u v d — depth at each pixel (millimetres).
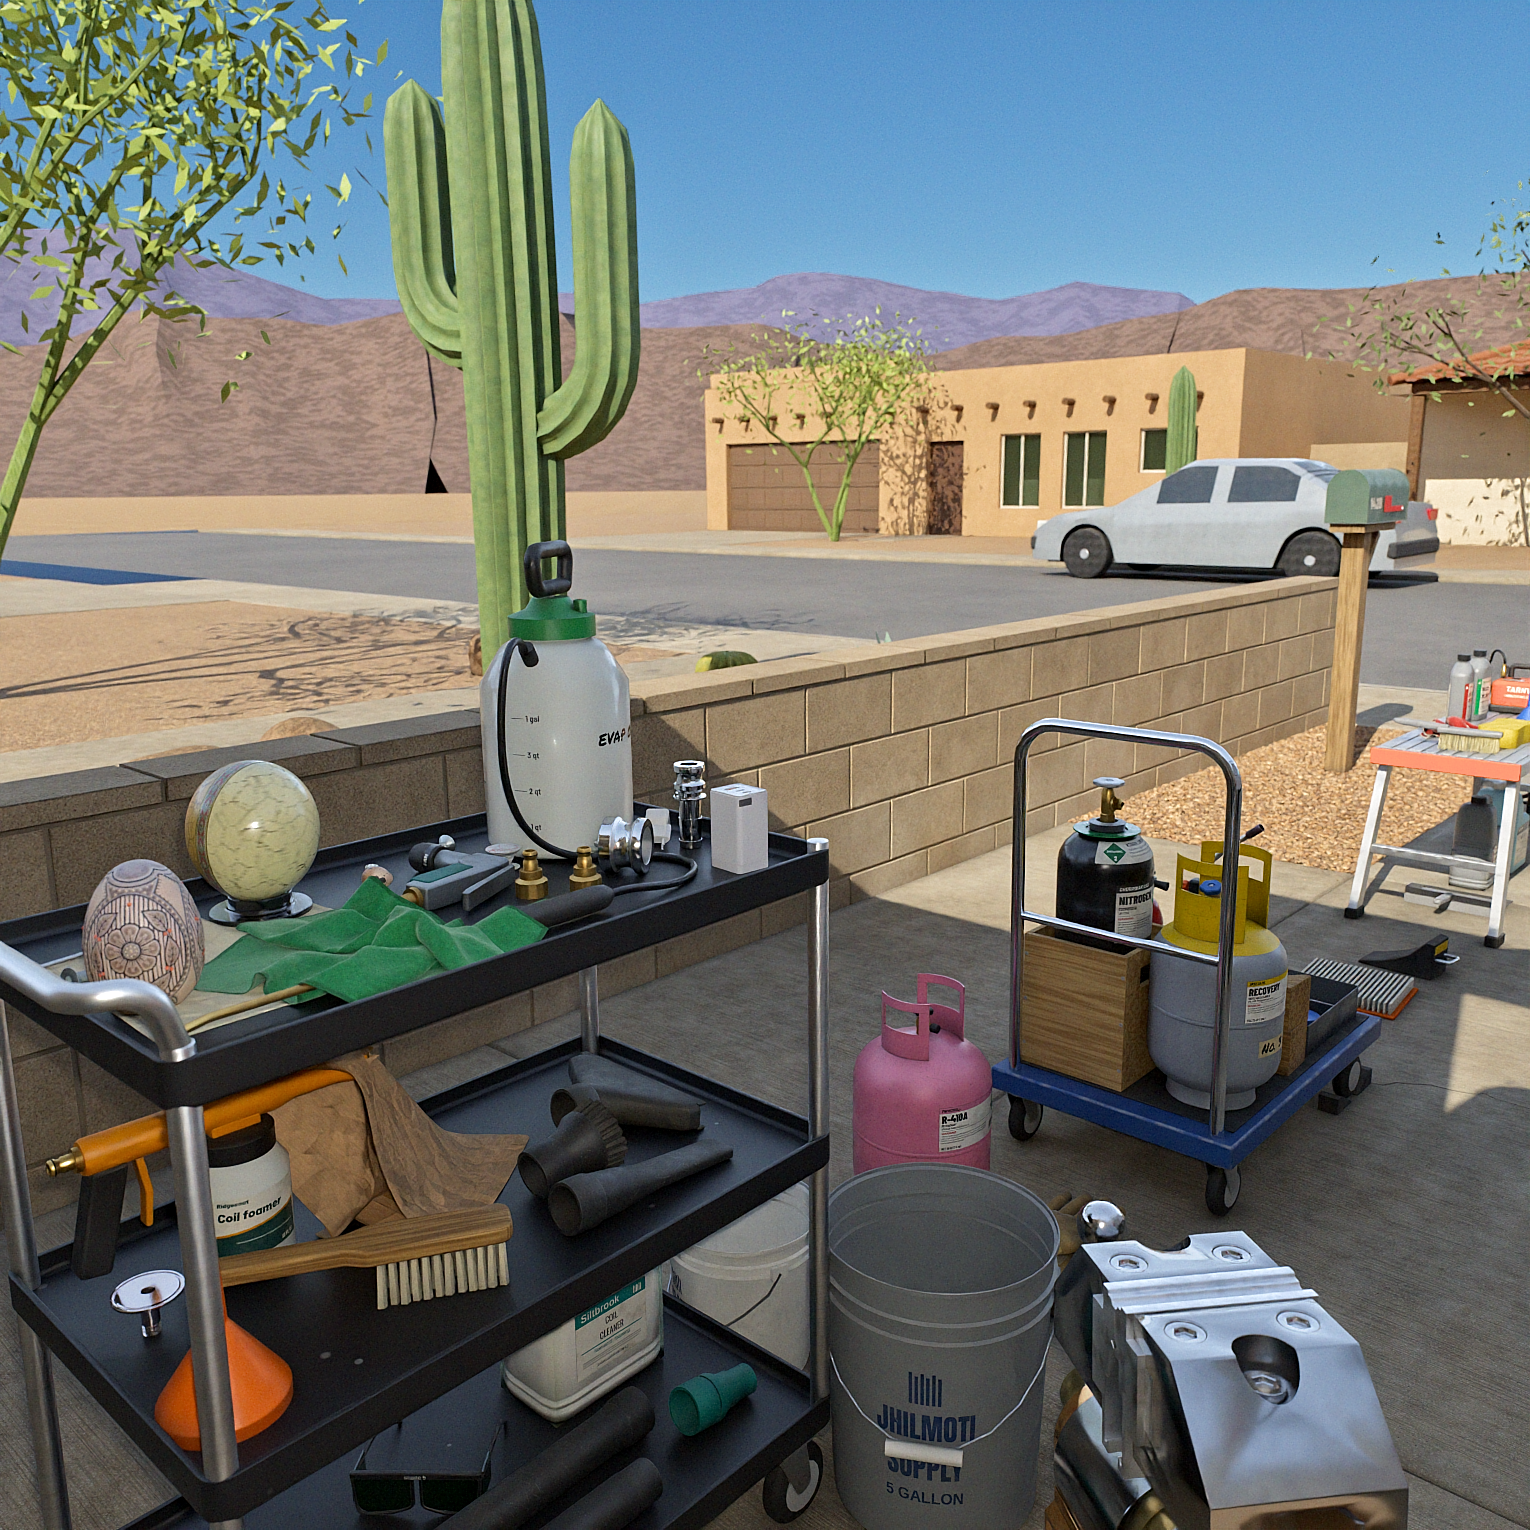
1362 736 6558
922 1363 1552
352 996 1113
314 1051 1045
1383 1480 1076
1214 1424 1088
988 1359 1553
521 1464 1564
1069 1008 2486
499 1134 1619
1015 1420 1599
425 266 6023
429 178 5976
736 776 3618
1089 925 2450
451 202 5773
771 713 3690
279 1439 1114
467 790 2966
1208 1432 1084
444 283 6062
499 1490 1458
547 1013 3229
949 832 4430
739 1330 1871
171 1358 1219
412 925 1212
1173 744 2196
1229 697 5974
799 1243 1875
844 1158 2550
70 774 2509
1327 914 3926
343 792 2738
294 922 1304
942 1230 1820
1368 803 5233
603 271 5612
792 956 3628
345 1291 1313
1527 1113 2708
